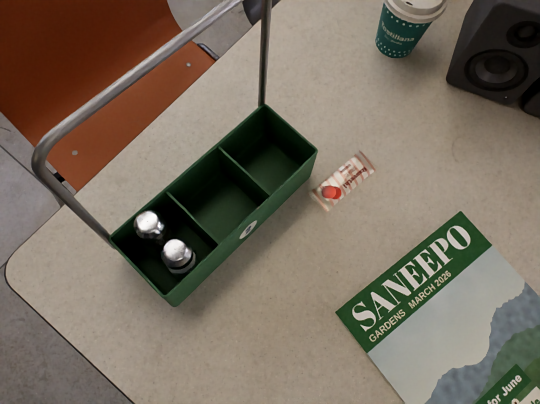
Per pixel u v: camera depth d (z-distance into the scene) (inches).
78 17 32.95
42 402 44.86
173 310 20.35
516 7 19.88
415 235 22.32
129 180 22.33
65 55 33.90
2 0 28.81
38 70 33.02
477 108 25.11
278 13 26.48
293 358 19.98
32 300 20.10
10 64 31.31
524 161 24.15
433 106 24.97
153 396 19.10
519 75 23.01
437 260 21.75
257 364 19.80
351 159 23.23
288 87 24.79
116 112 36.74
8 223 50.73
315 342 20.27
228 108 24.09
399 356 20.11
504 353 20.46
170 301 18.82
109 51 36.41
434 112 24.84
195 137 23.38
